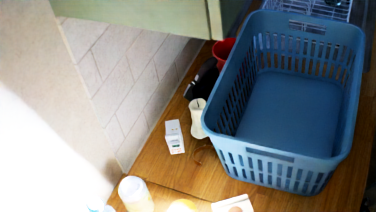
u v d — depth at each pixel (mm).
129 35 938
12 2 594
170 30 608
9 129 654
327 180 889
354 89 921
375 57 1237
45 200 787
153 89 1117
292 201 954
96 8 636
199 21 571
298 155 794
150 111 1131
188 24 584
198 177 1035
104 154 970
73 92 805
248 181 1001
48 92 733
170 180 1040
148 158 1094
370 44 1274
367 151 1014
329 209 924
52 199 809
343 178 973
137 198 897
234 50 1021
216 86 945
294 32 1127
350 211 911
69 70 777
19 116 672
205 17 560
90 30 795
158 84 1139
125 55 943
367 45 1275
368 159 997
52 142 775
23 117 682
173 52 1182
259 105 1162
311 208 934
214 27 570
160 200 1004
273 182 955
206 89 1169
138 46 988
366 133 1052
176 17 583
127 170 1073
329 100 1140
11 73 632
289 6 1469
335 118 1095
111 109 939
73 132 835
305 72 1201
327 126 1081
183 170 1055
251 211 745
